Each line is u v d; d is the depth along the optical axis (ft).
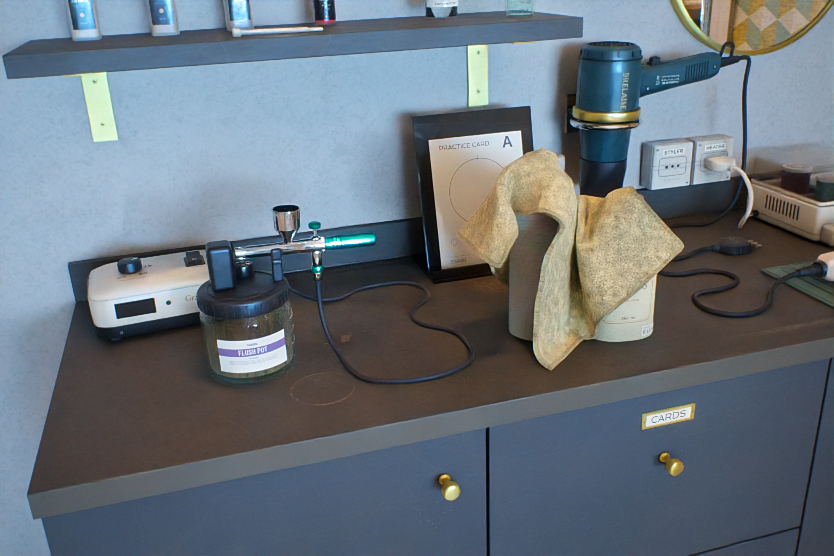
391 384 2.517
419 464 2.458
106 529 2.225
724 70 3.796
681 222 3.883
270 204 3.387
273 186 3.363
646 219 2.536
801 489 3.017
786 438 2.894
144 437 2.288
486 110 3.299
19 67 2.414
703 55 3.442
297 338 2.852
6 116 2.977
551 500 2.669
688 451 2.773
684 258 3.409
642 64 3.390
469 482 2.540
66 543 2.205
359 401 2.428
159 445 2.247
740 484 2.909
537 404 2.434
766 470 2.923
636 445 2.692
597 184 3.480
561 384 2.476
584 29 3.518
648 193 3.858
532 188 2.538
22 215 3.116
